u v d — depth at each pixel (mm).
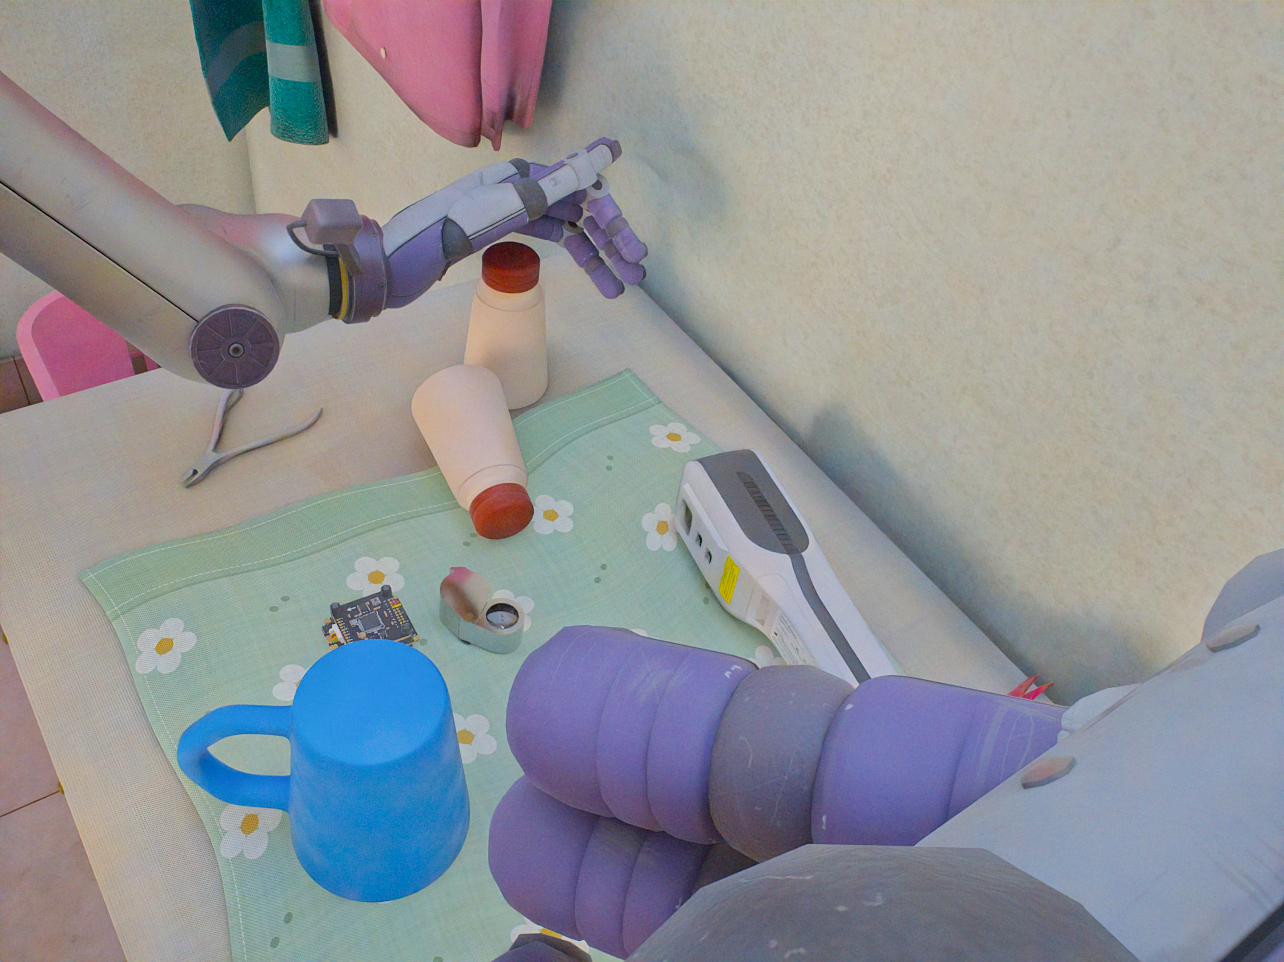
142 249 538
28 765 1435
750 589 671
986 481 702
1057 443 646
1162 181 540
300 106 1368
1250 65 489
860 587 741
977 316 663
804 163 741
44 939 1297
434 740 506
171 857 565
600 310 904
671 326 906
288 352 827
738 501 687
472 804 602
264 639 656
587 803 93
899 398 741
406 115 1238
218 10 1380
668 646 94
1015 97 592
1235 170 510
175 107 1673
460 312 881
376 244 665
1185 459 580
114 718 613
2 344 1763
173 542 694
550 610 695
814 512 782
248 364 582
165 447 749
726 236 837
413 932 553
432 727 505
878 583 745
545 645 97
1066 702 708
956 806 76
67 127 523
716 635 698
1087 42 548
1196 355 556
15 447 733
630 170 912
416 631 673
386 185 1354
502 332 768
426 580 699
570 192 706
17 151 496
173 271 548
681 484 722
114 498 715
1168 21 512
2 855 1355
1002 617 730
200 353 567
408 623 652
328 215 584
